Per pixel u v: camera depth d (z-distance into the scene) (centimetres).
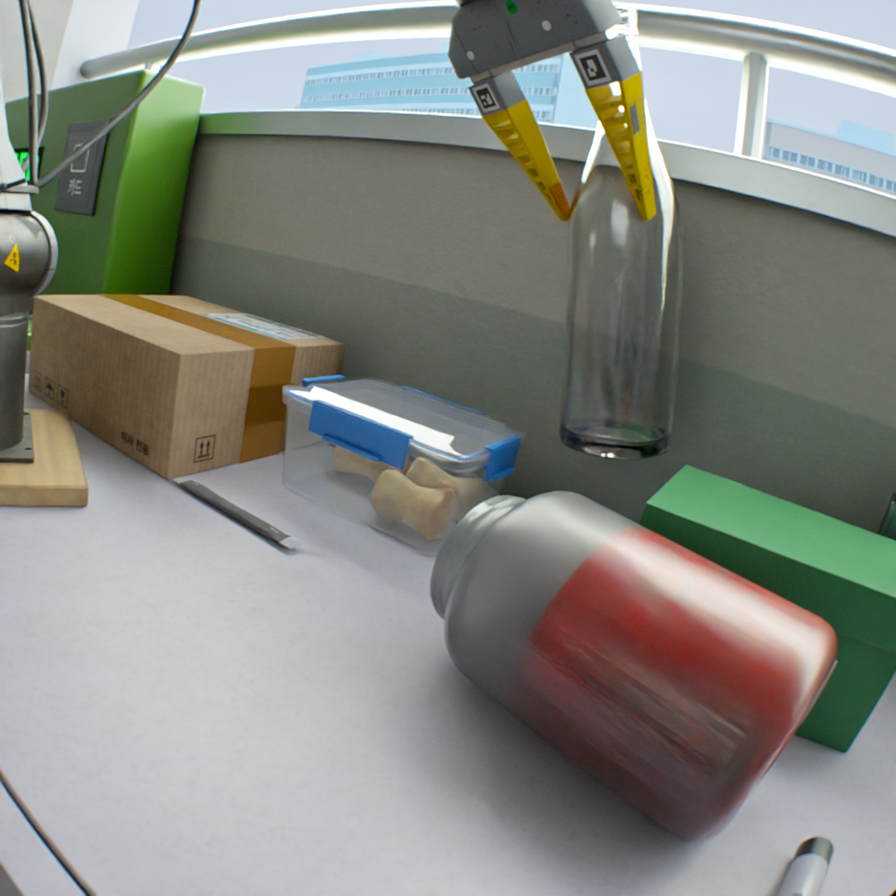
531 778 21.2
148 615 27.4
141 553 32.6
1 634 22.7
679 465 43.8
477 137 50.9
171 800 17.3
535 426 50.9
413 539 41.4
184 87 68.3
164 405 41.8
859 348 34.7
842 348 35.5
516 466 52.1
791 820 17.6
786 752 22.2
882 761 20.2
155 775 18.2
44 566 28.8
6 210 37.4
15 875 12.2
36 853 13.4
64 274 75.1
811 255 36.4
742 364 40.4
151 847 15.1
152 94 65.3
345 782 19.9
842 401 35.7
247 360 46.1
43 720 19.0
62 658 22.7
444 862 16.7
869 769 19.8
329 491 46.7
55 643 23.5
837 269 35.3
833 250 35.3
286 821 17.6
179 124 69.7
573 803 19.8
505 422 52.5
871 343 34.1
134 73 64.2
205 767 19.2
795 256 37.2
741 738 14.5
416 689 26.2
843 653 22.2
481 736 23.5
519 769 21.7
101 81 68.9
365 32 65.7
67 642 23.8
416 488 41.6
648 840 17.6
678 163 41.0
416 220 56.3
